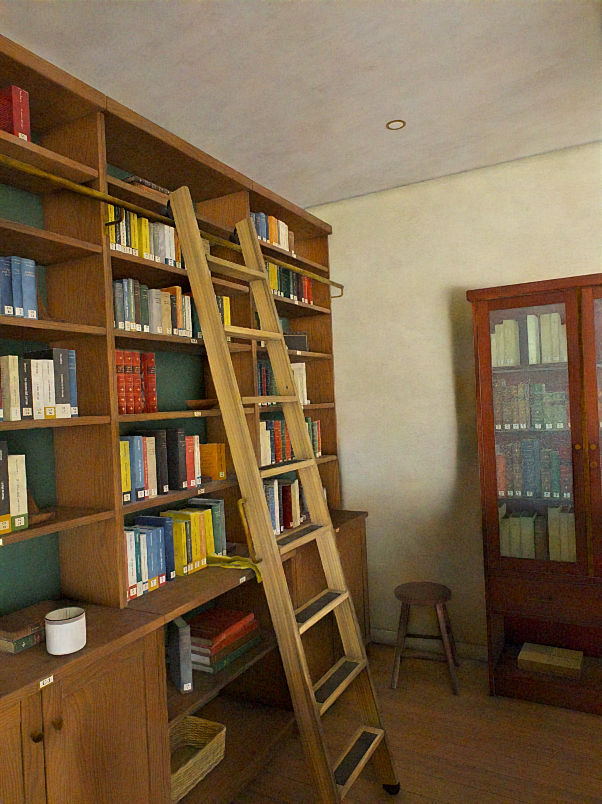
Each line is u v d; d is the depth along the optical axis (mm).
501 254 3021
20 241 1653
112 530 1830
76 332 1728
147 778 1700
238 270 2099
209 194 2579
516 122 2557
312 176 3062
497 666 2789
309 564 2642
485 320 2710
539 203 2925
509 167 2990
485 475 2729
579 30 1922
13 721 1329
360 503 3445
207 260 1936
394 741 2419
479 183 3065
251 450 1845
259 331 2091
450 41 1949
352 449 3461
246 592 2605
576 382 2530
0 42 1499
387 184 3227
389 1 1739
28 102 1643
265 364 3172
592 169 2807
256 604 2581
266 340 2250
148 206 2092
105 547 1847
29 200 1907
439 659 2814
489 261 3051
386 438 3355
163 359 2449
